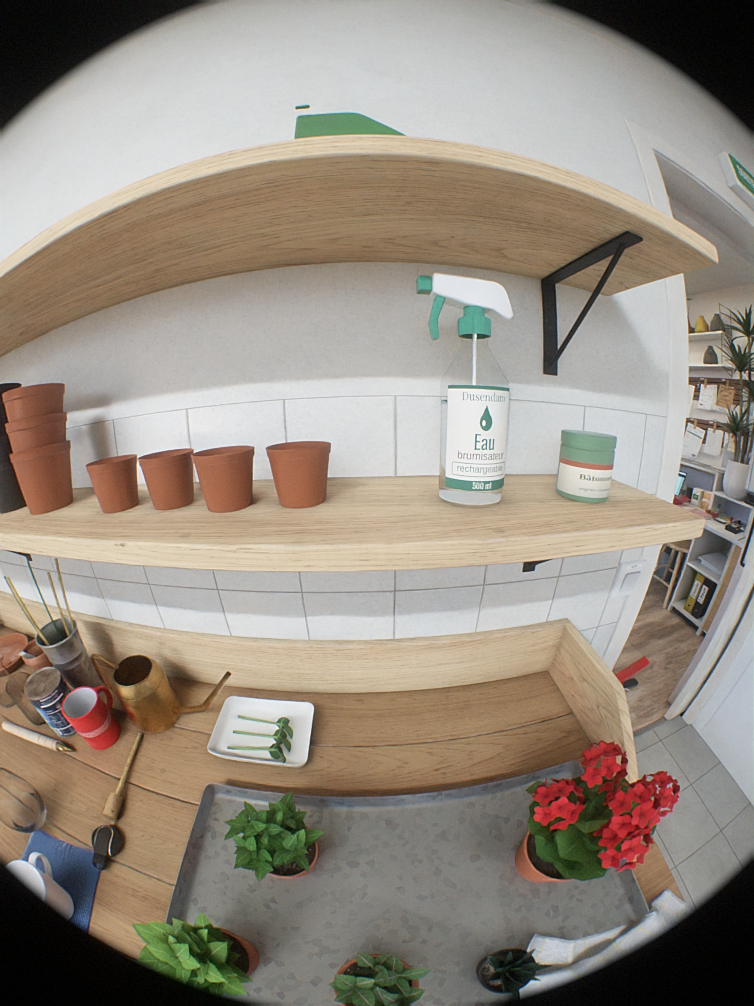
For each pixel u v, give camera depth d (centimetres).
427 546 23.5
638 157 26.1
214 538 24.1
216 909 13.8
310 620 50.9
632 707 111.2
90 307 31.6
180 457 30.1
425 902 17.6
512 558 24.1
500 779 34.6
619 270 27.0
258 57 19.4
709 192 26.2
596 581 51.5
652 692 115.4
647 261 22.4
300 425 41.6
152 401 39.6
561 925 10.2
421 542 23.6
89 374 37.3
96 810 21.2
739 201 23.8
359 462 43.4
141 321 35.9
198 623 50.9
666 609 178.0
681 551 172.9
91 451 40.8
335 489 37.7
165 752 36.0
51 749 27.0
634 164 27.2
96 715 32.5
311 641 51.4
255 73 21.4
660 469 45.4
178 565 23.4
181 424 40.7
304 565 23.6
